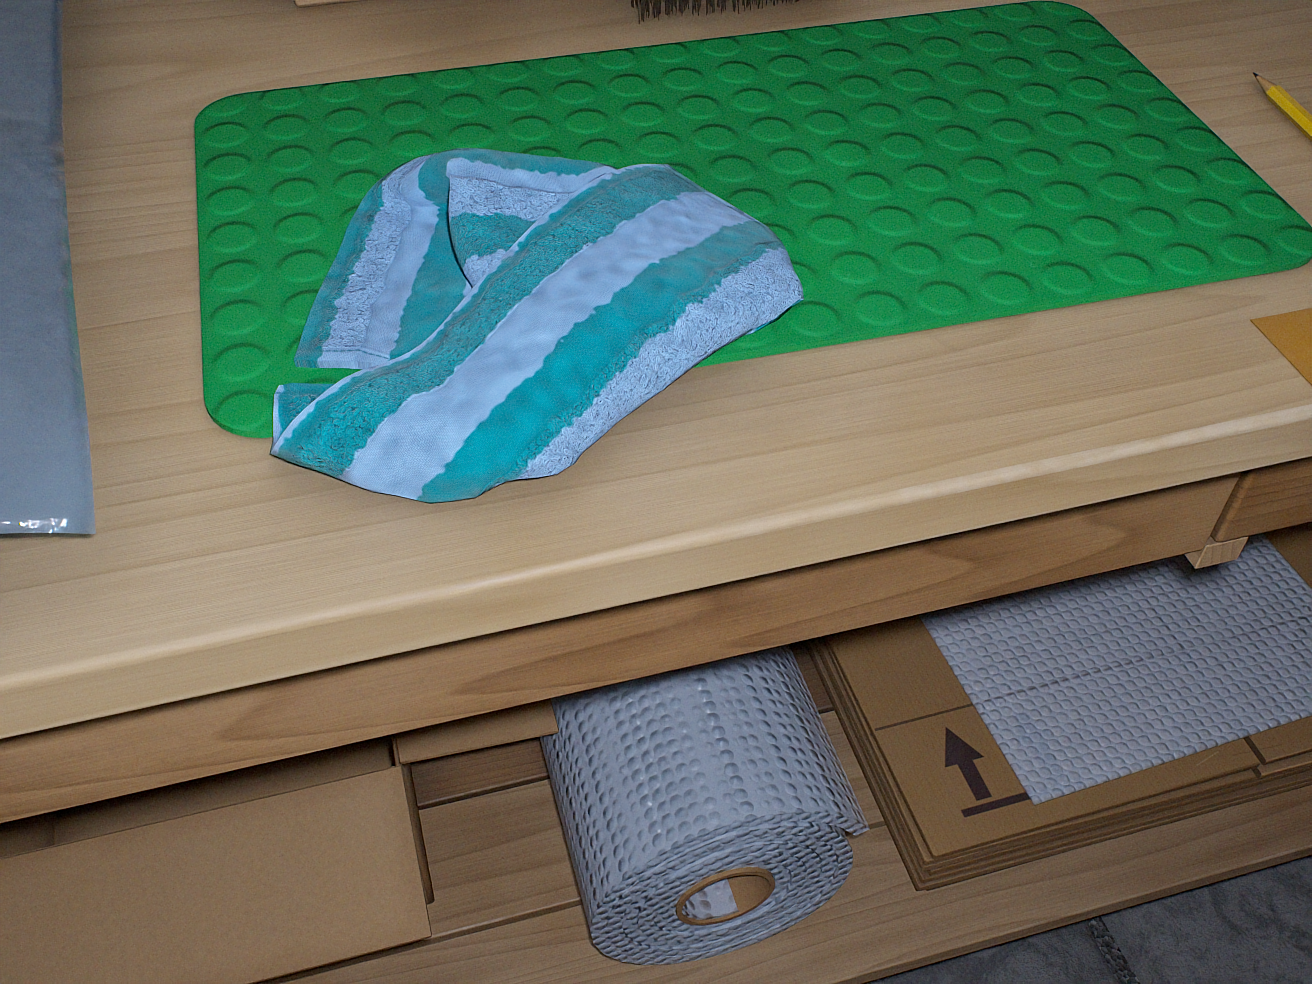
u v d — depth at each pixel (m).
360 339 0.502
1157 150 0.613
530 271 0.482
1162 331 0.526
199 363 0.505
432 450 0.439
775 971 1.003
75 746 0.510
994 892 1.051
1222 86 0.663
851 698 1.114
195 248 0.557
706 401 0.494
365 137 0.612
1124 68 0.667
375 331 0.507
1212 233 0.567
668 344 0.470
